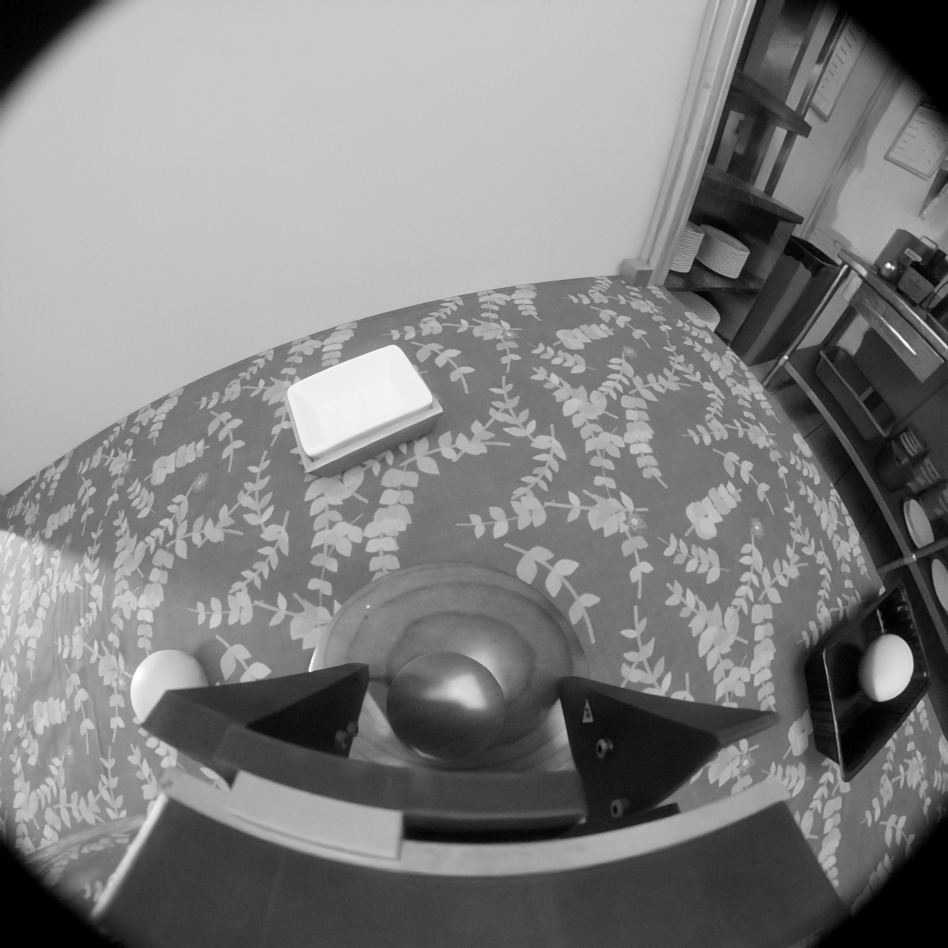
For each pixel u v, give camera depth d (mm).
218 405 349
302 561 261
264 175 222
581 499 292
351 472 304
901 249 503
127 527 265
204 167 184
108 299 222
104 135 104
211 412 343
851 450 898
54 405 255
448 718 102
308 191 257
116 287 219
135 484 292
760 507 285
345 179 262
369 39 142
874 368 993
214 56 104
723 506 287
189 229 225
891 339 584
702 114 225
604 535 275
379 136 234
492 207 346
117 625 211
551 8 136
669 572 257
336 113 198
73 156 99
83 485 288
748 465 312
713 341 424
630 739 66
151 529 266
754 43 595
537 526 280
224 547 263
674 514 284
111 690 175
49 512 263
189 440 323
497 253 406
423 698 106
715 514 283
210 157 179
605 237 427
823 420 1332
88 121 87
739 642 219
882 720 123
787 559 254
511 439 323
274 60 130
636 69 198
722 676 206
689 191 338
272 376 369
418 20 136
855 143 538
